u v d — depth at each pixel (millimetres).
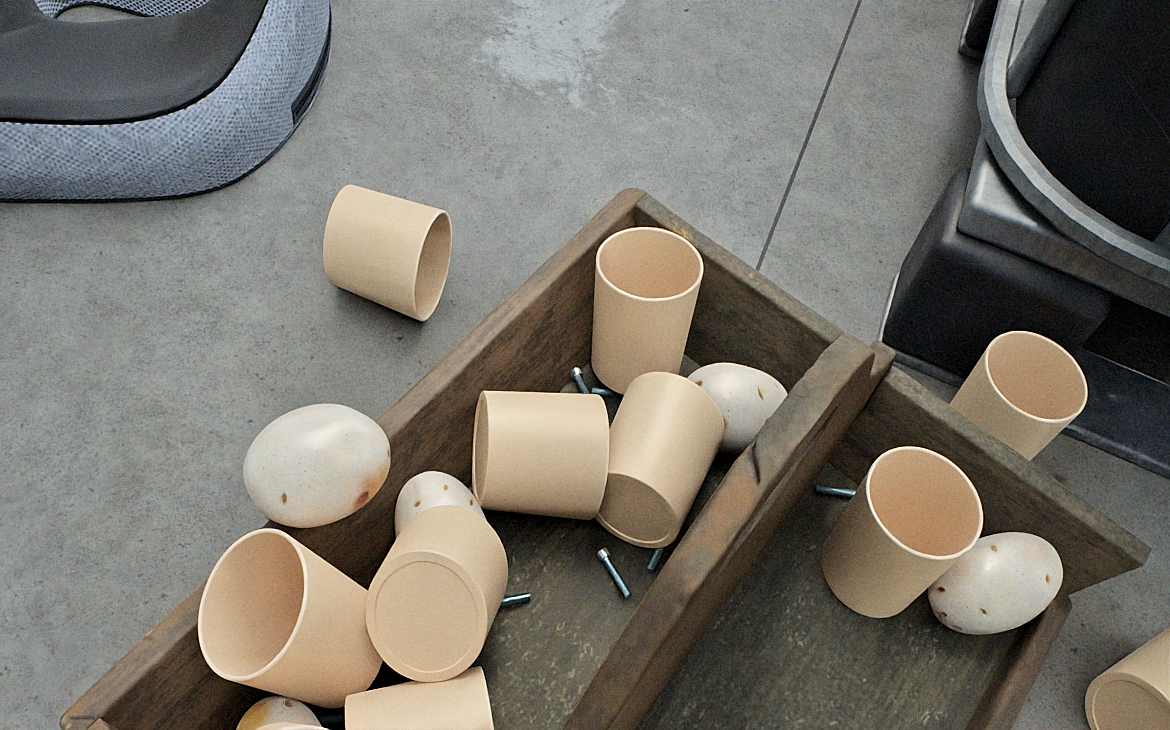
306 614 457
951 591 587
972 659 611
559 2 931
